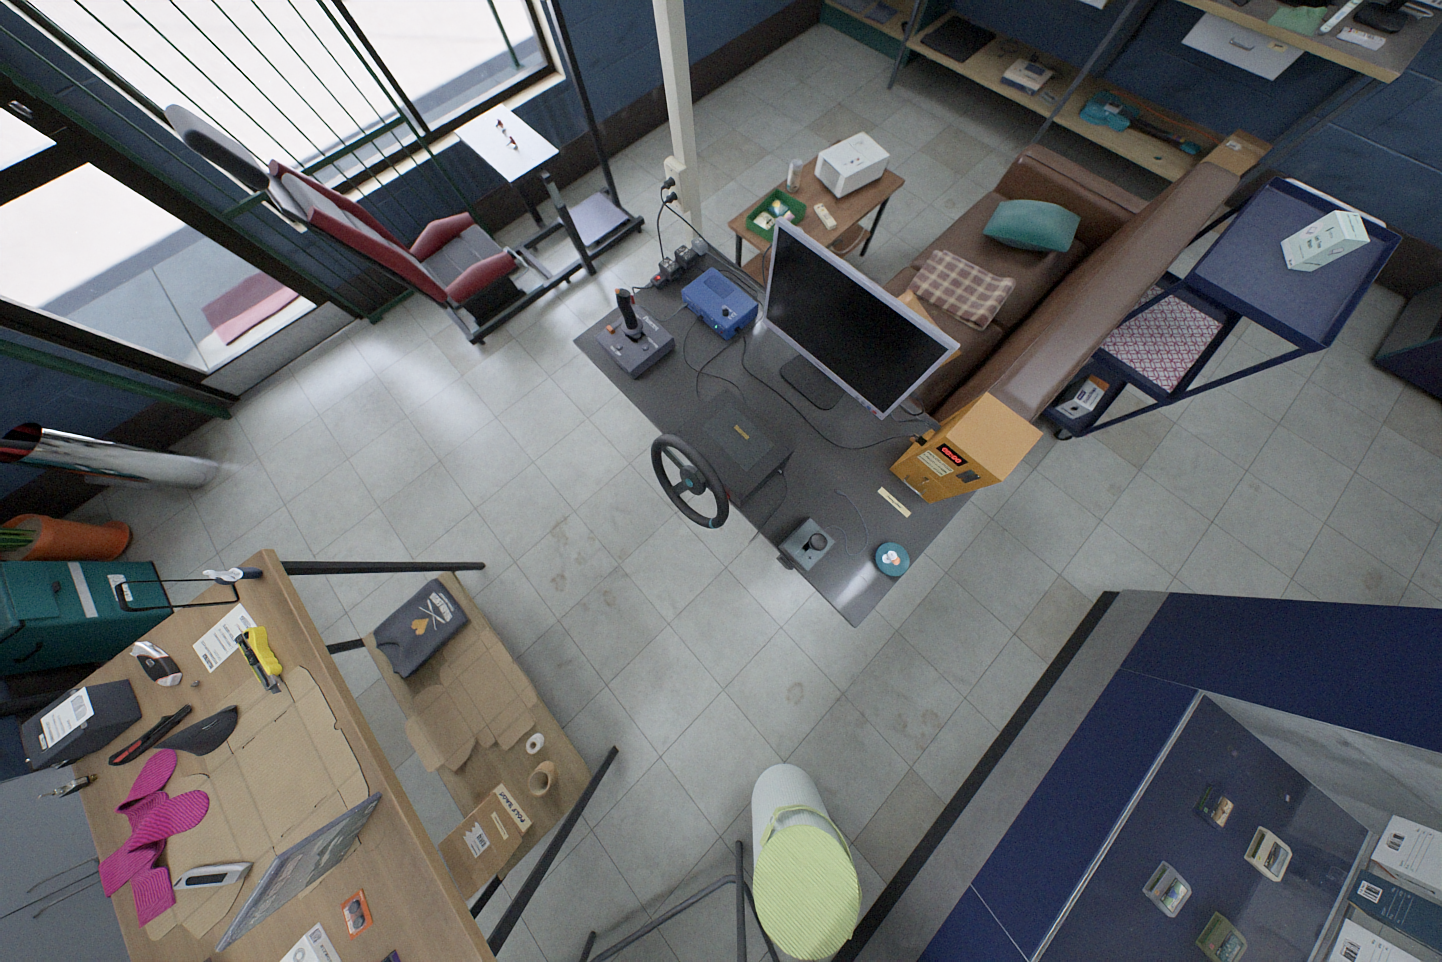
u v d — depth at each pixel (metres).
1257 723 0.924
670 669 1.465
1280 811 0.906
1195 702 0.984
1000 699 1.395
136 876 0.659
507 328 1.993
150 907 0.652
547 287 1.986
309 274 1.709
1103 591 1.495
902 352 0.684
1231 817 0.892
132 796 0.696
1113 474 1.642
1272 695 0.874
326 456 1.798
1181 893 0.853
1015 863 1.007
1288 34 1.393
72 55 1.067
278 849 0.675
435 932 0.635
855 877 0.972
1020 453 0.665
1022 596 1.503
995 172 2.222
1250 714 0.921
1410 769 0.711
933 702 1.400
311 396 1.904
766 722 1.399
